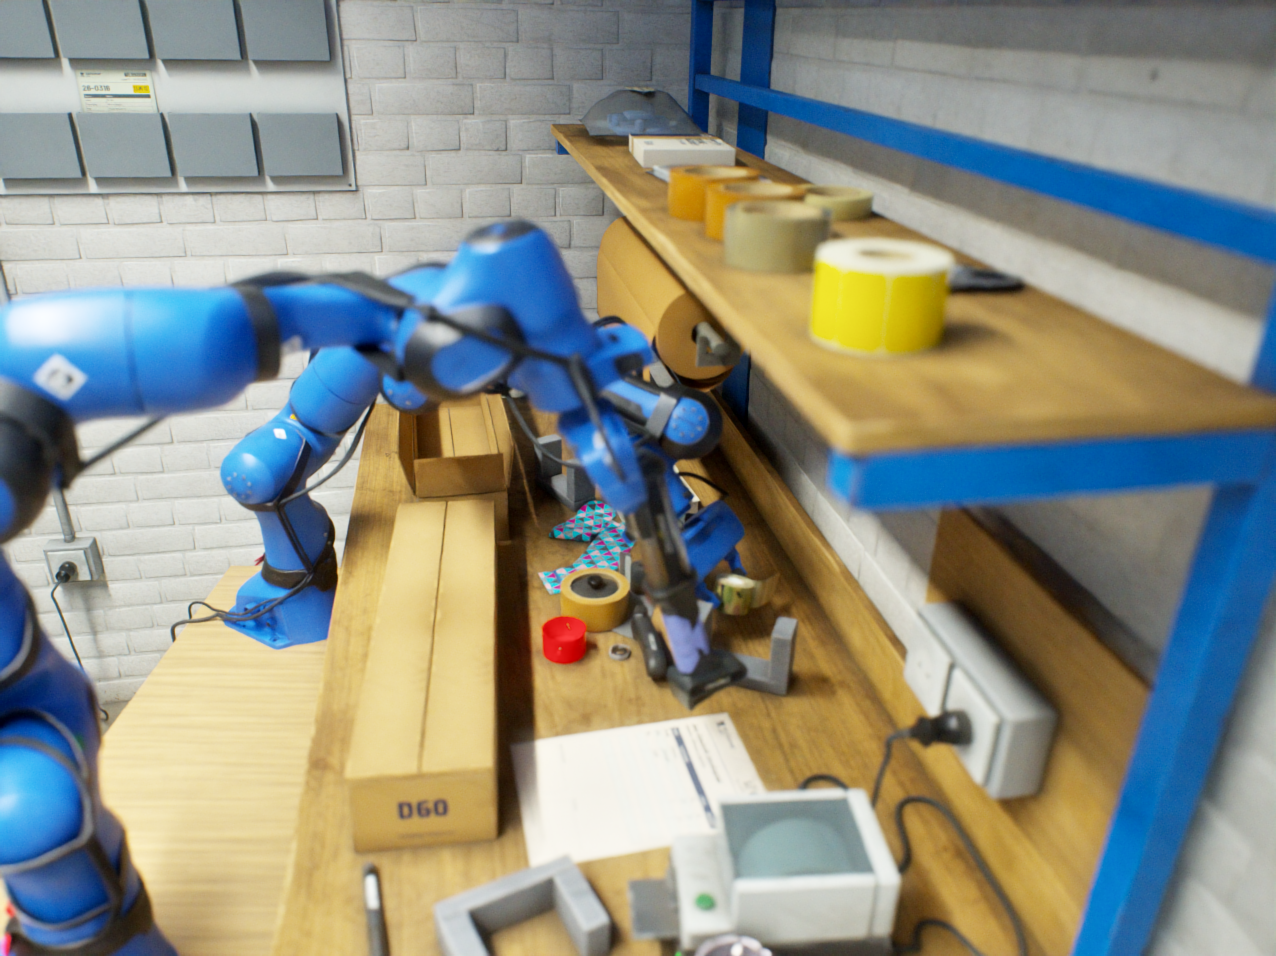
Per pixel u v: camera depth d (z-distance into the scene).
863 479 0.596
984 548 1.049
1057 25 0.966
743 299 0.832
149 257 2.206
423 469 1.643
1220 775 0.815
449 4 2.098
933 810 1.171
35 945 0.983
